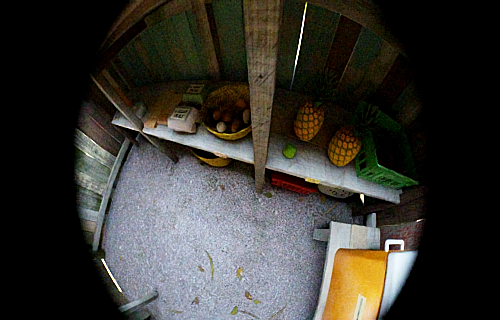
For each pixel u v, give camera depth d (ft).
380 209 1.588
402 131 1.179
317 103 1.166
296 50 1.558
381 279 0.586
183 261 2.316
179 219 2.699
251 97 0.717
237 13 1.296
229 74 2.287
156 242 2.451
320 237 2.090
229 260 2.353
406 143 1.089
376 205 1.722
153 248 2.383
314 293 1.938
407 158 1.057
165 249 2.399
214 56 1.800
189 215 2.725
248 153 1.592
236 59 1.974
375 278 0.662
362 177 1.328
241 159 1.595
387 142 1.341
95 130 1.905
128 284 1.853
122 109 1.375
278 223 2.611
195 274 2.214
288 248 2.392
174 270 2.215
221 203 2.834
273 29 0.376
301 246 2.382
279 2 0.287
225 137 1.515
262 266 2.283
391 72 1.000
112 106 2.390
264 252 2.395
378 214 1.853
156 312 1.691
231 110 1.867
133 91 2.713
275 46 0.434
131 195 2.943
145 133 2.031
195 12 1.172
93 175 1.968
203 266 2.294
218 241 2.512
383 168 0.943
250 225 2.628
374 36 0.831
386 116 1.256
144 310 1.604
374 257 0.802
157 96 2.304
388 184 1.203
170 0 0.920
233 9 1.250
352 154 1.121
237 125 1.600
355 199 2.633
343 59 1.344
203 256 2.381
